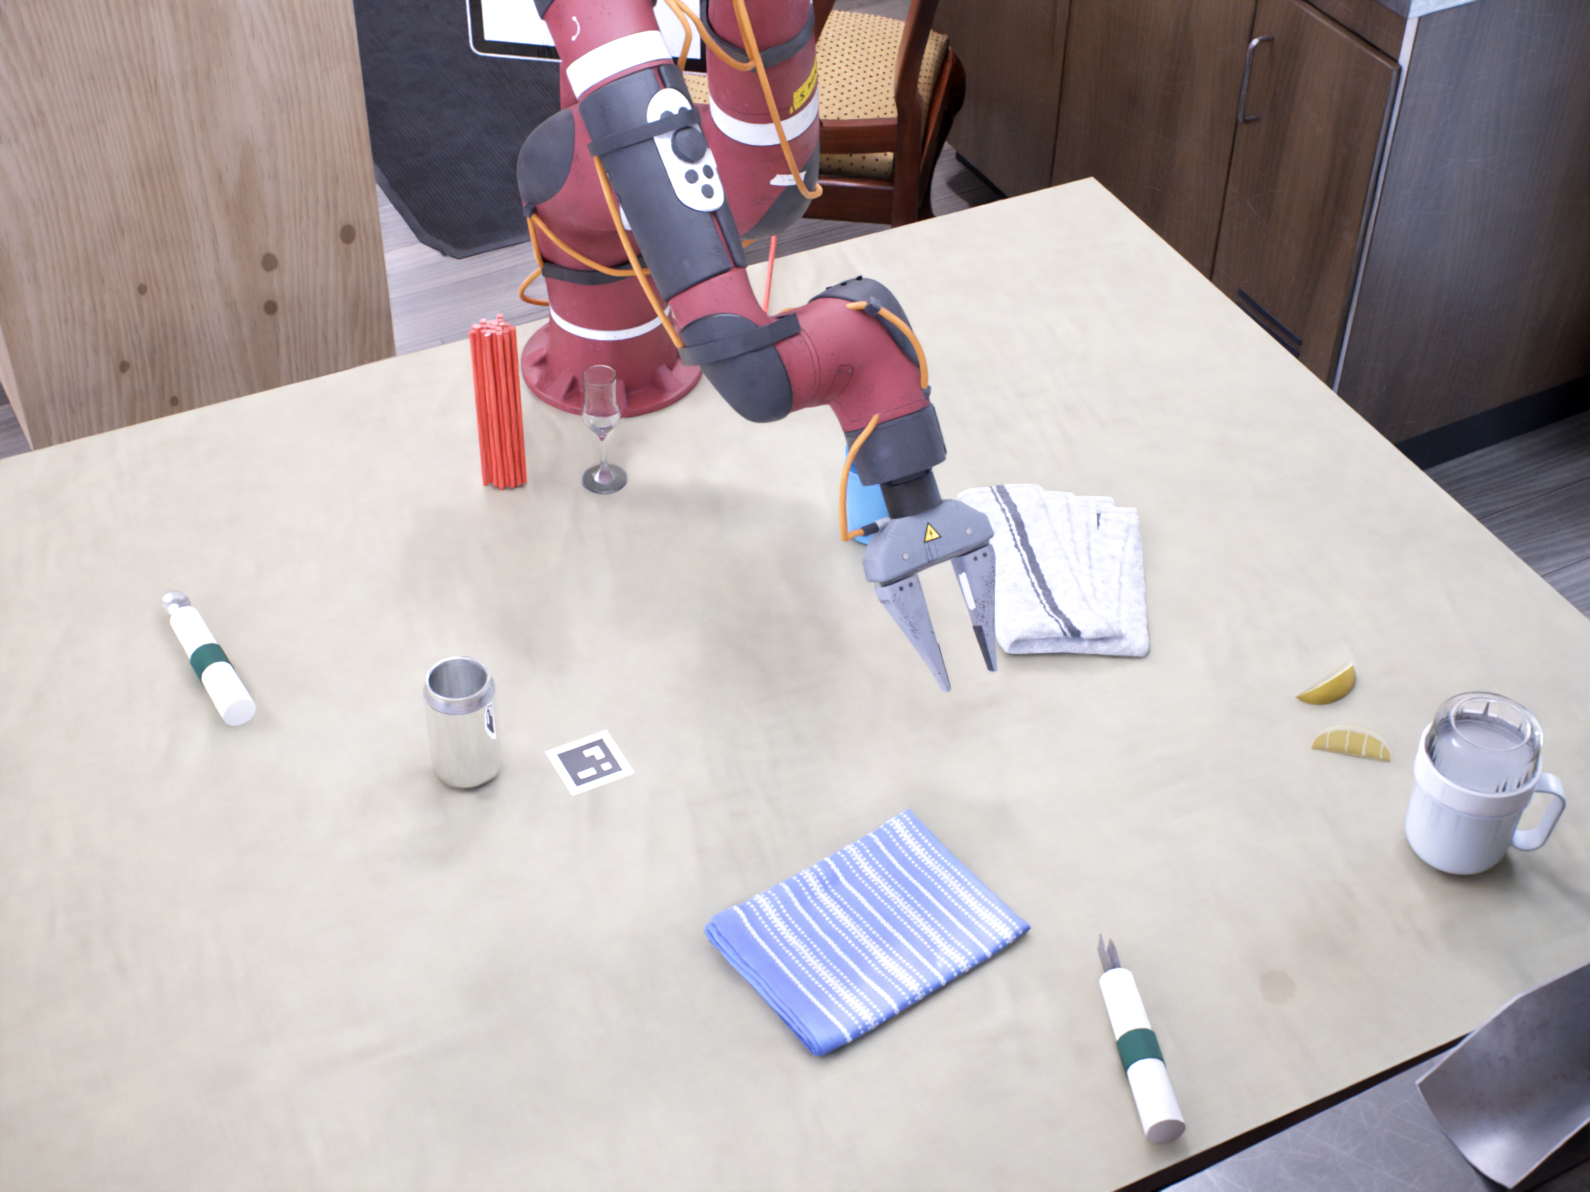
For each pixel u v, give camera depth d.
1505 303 3.436
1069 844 2.026
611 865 1.998
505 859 2.001
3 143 3.121
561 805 2.051
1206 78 3.389
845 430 1.994
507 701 2.152
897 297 2.684
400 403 2.507
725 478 2.416
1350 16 3.084
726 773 2.085
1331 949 1.939
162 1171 1.751
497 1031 1.858
